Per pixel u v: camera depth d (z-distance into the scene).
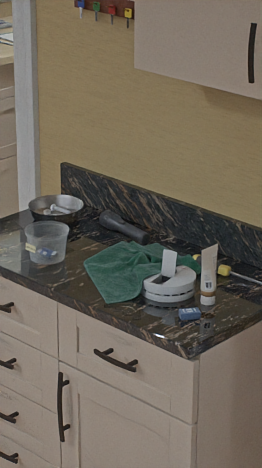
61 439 2.892
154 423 2.669
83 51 3.099
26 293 2.862
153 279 2.712
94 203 3.217
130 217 3.132
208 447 2.658
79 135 3.208
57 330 2.820
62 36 3.138
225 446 2.711
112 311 2.648
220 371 2.604
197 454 2.632
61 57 3.165
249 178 2.828
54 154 3.305
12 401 3.043
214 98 2.830
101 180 3.169
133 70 2.991
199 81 2.606
